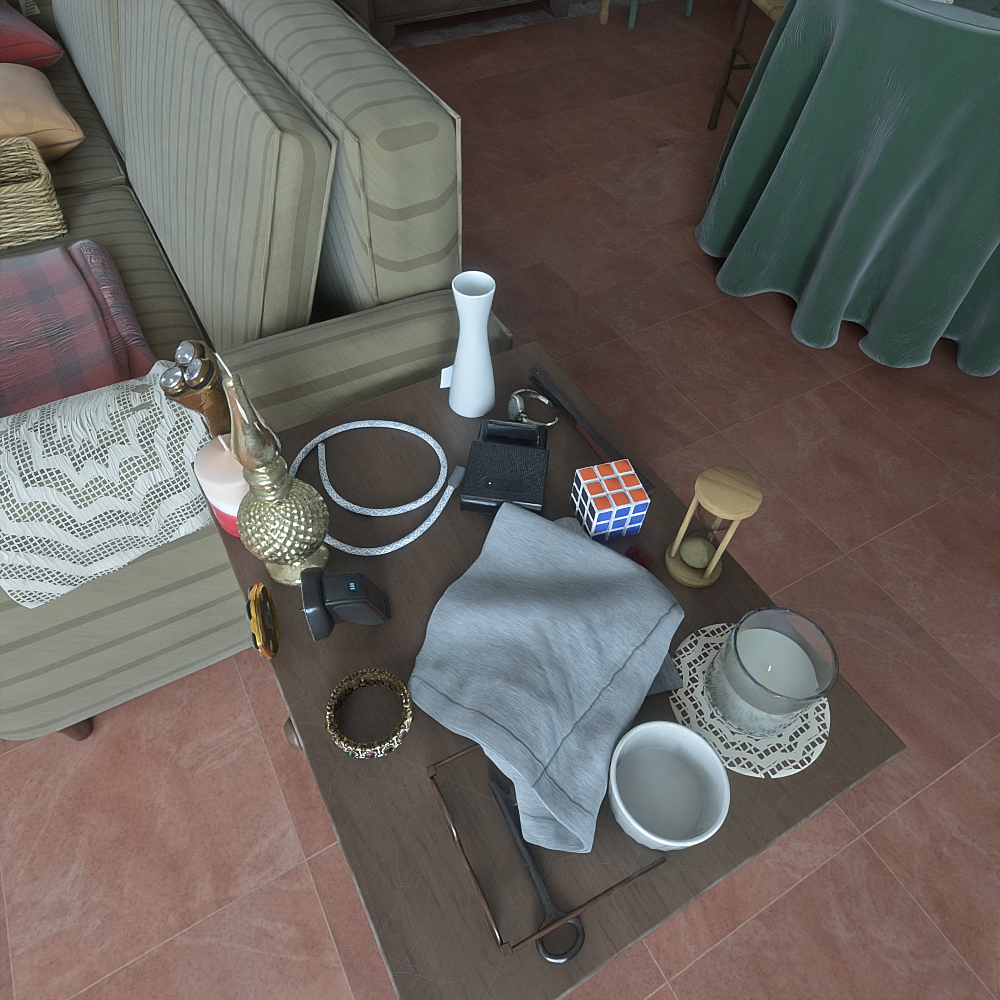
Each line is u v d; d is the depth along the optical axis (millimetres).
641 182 2358
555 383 842
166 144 1092
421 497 721
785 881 1075
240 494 635
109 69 1381
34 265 1179
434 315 914
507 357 869
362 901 504
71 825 1095
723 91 2485
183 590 929
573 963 484
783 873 1082
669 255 2100
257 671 1256
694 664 621
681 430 1655
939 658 1312
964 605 1383
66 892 1041
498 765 543
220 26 962
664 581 674
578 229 2173
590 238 2145
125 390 803
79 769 1146
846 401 1731
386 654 619
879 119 1467
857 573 1422
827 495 1545
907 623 1355
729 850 531
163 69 1047
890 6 1353
